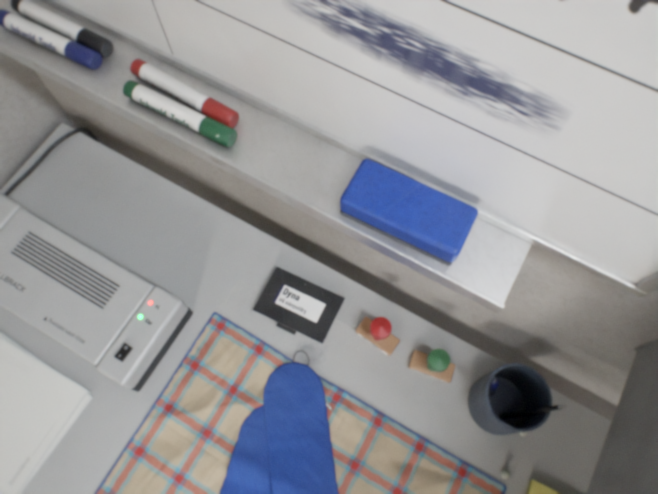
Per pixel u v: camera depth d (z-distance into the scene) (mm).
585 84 314
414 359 744
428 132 430
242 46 465
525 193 431
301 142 521
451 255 449
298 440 713
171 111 515
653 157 333
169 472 702
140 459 707
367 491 695
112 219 838
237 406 733
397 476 702
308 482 696
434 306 798
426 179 491
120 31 555
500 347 799
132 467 704
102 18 555
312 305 774
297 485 692
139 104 536
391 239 484
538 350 731
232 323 777
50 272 731
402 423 728
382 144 480
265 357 759
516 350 774
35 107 880
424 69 372
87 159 878
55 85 851
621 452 492
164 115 523
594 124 335
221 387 743
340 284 802
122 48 562
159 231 831
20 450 705
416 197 464
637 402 511
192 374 749
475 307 719
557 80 322
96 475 701
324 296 780
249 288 798
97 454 710
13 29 557
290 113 518
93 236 827
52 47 547
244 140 521
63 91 855
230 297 793
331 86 446
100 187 859
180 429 722
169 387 742
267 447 712
